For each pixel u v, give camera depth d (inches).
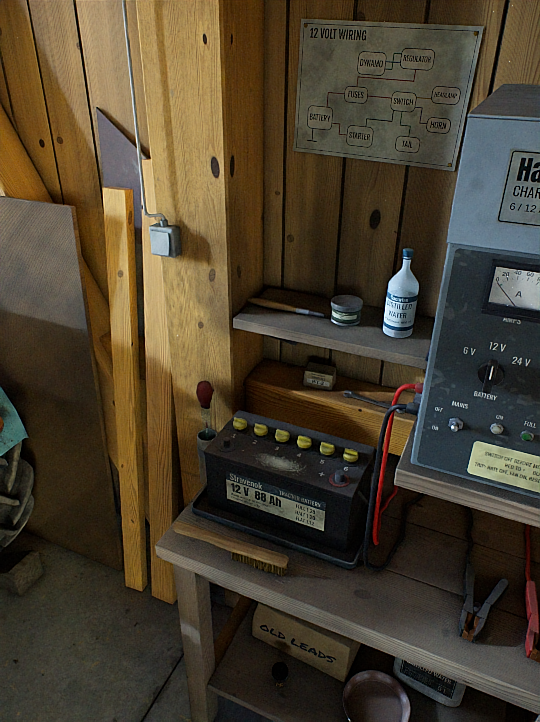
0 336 72.60
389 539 50.47
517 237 26.28
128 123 59.07
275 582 46.46
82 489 79.33
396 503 54.33
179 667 71.64
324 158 52.23
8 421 64.49
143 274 61.79
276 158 54.18
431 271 52.98
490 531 51.36
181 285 56.07
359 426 58.17
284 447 50.70
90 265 70.68
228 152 47.90
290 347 63.79
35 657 72.66
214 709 65.38
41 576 83.43
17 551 87.39
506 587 45.04
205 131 47.37
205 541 50.14
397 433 56.60
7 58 61.59
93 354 67.44
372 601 44.97
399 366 59.10
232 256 52.81
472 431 32.14
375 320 54.16
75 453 76.47
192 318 57.46
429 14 43.65
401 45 45.29
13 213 62.60
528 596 44.31
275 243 58.48
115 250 61.43
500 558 48.73
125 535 77.79
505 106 27.15
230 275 53.34
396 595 45.46
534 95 32.02
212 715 65.18
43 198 66.85
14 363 73.74
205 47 44.10
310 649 61.19
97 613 78.20
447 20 43.35
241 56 46.44
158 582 78.78
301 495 47.76
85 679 70.24
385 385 60.90
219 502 52.75
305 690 60.48
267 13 48.50
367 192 52.01
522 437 30.79
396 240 52.99
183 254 54.21
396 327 50.43
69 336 67.22
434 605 44.69
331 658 60.30
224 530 51.26
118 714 66.68
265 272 60.61
